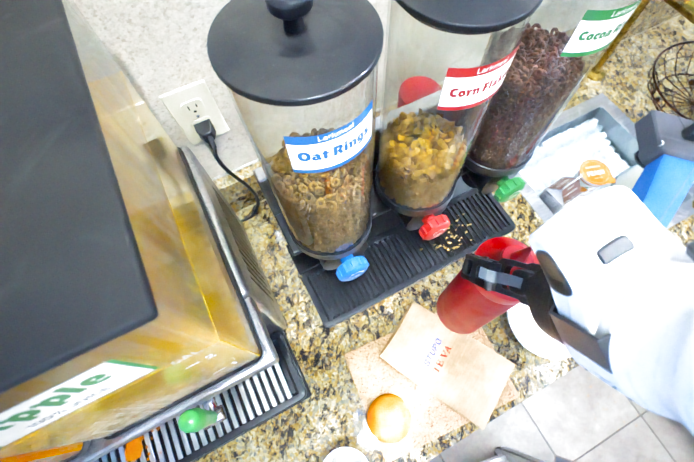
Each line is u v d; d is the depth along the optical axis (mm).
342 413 667
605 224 218
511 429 1466
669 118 241
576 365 696
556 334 272
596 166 842
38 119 234
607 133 958
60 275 193
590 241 218
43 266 196
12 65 253
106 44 450
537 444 1445
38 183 216
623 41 1030
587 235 218
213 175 736
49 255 198
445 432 650
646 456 1426
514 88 439
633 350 189
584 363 235
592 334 214
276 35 260
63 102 240
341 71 251
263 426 660
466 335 710
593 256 216
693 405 155
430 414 661
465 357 688
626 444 1443
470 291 444
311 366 699
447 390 667
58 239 202
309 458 640
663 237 214
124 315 185
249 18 269
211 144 597
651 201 239
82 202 211
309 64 251
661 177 234
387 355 683
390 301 747
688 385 156
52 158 223
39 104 239
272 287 760
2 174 218
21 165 221
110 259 197
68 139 228
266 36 260
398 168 481
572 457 1427
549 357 649
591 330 213
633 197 220
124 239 201
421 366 680
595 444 1444
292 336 721
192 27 482
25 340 181
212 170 723
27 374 175
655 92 871
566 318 234
